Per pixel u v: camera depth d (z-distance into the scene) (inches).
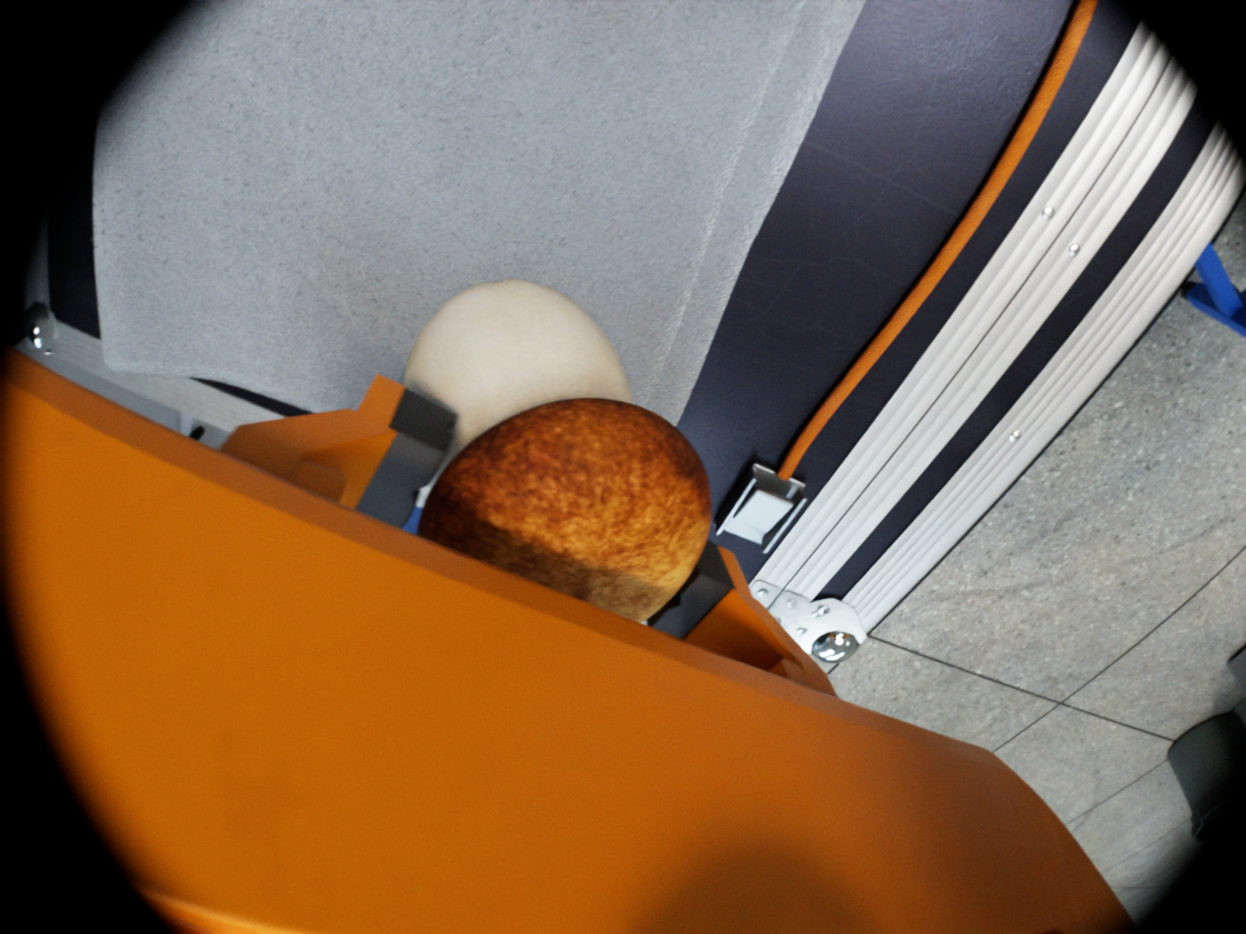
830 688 4.14
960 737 61.82
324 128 9.24
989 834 3.25
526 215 9.93
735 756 2.41
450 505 3.28
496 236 10.17
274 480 2.00
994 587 48.89
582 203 9.73
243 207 10.03
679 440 3.72
